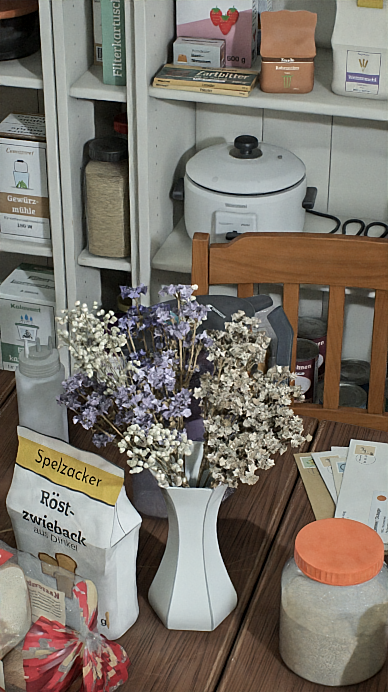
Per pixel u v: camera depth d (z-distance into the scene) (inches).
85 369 59.85
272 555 67.86
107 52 91.02
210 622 62.96
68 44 90.57
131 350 64.63
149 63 88.93
